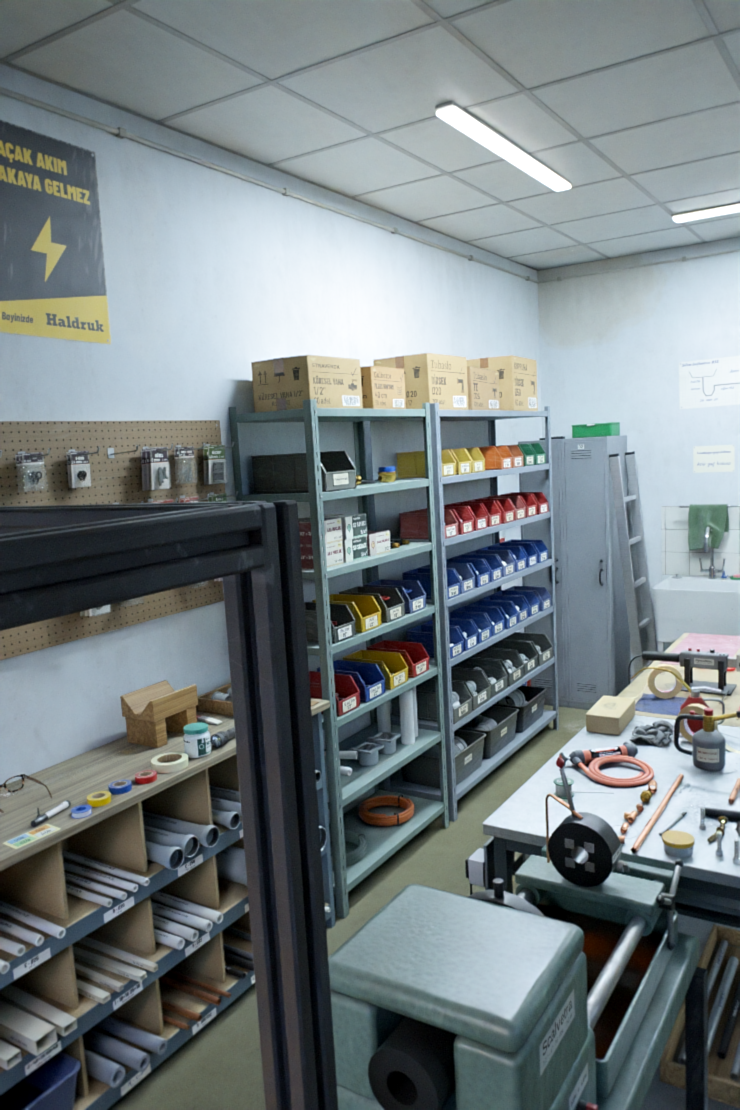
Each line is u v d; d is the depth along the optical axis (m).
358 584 4.080
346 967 1.243
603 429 5.585
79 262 2.676
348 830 3.829
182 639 3.098
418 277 4.498
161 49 2.410
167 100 2.756
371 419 3.824
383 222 4.191
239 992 2.818
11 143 2.466
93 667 2.762
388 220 4.230
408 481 3.719
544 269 5.860
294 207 3.591
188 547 0.248
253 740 0.288
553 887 1.823
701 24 2.445
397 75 2.667
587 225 4.713
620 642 5.715
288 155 3.332
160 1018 2.565
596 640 5.580
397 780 4.369
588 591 5.561
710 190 4.158
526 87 2.815
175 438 3.013
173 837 2.608
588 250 5.357
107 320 2.774
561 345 5.882
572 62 2.646
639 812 2.189
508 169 3.660
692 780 2.370
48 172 2.573
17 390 2.503
